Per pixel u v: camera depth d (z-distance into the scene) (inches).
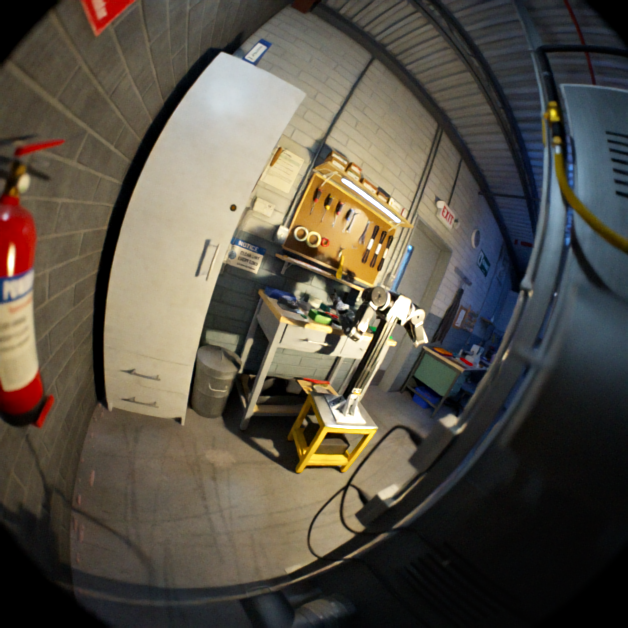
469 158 83.15
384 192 70.20
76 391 20.67
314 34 38.34
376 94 55.93
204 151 28.67
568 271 9.57
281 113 31.88
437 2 19.09
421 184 77.36
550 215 9.98
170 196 28.60
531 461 3.16
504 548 5.12
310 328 48.48
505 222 130.61
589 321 2.63
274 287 62.73
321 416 43.56
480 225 110.68
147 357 33.78
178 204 29.73
